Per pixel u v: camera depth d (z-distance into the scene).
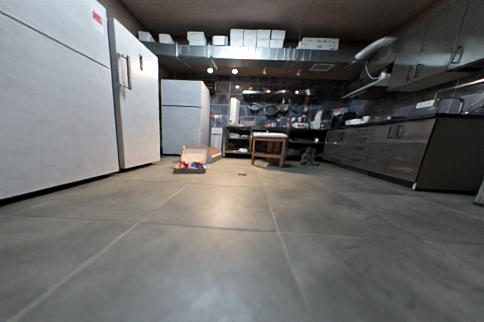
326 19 2.156
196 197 0.958
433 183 1.324
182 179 1.347
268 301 0.358
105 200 0.852
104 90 1.171
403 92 2.084
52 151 0.889
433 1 1.817
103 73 1.151
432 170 1.301
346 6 1.938
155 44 2.346
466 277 0.452
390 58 1.964
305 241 0.582
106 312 0.320
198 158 1.945
